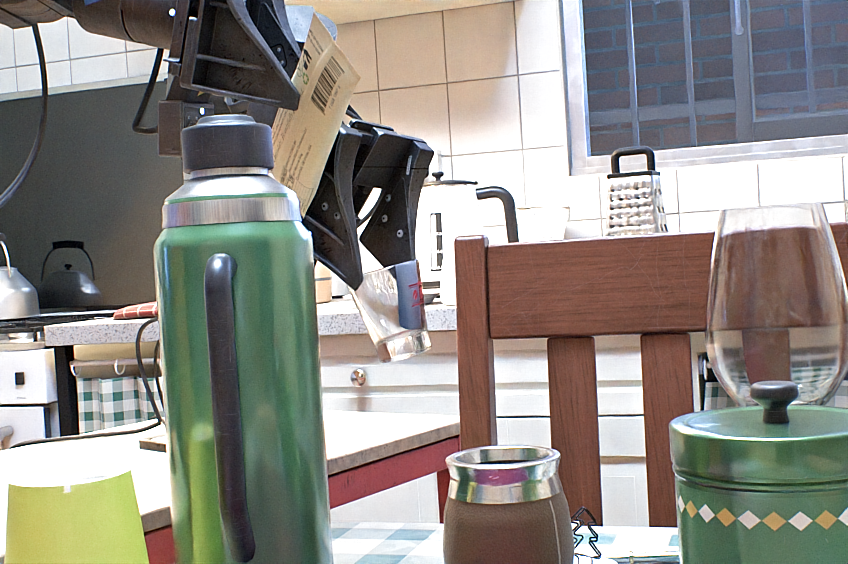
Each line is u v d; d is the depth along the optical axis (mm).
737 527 468
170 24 803
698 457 480
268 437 591
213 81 794
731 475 467
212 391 557
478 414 1017
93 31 852
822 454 455
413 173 915
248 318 587
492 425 1022
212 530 590
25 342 1957
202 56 779
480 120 2289
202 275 586
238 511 560
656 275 987
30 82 2628
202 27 776
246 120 618
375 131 889
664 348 985
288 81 774
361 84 2368
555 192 2247
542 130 2250
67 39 2592
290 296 600
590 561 685
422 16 2320
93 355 2085
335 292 2406
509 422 1700
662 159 2196
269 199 600
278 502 593
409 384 1752
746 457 463
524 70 2257
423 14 2319
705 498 480
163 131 822
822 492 457
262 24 826
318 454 616
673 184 2173
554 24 2234
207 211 591
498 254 1030
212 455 588
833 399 1586
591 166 2241
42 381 1948
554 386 1011
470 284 1029
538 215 2209
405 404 1752
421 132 2330
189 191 600
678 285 981
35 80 2624
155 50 2520
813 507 457
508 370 1700
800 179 2100
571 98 2248
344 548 815
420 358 1749
